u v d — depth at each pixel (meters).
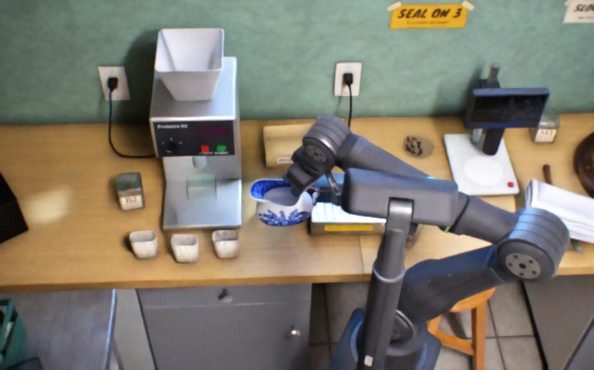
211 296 2.003
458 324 2.781
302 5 1.957
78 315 1.767
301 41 2.043
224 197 2.019
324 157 1.372
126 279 1.870
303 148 1.439
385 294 1.253
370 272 1.901
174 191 2.029
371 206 1.121
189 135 1.807
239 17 1.974
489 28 2.045
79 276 1.872
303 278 1.899
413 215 1.116
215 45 1.819
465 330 2.765
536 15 2.021
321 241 1.960
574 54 2.130
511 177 2.088
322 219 1.930
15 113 2.180
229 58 1.911
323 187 1.957
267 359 2.273
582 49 2.118
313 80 2.149
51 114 2.191
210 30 1.797
